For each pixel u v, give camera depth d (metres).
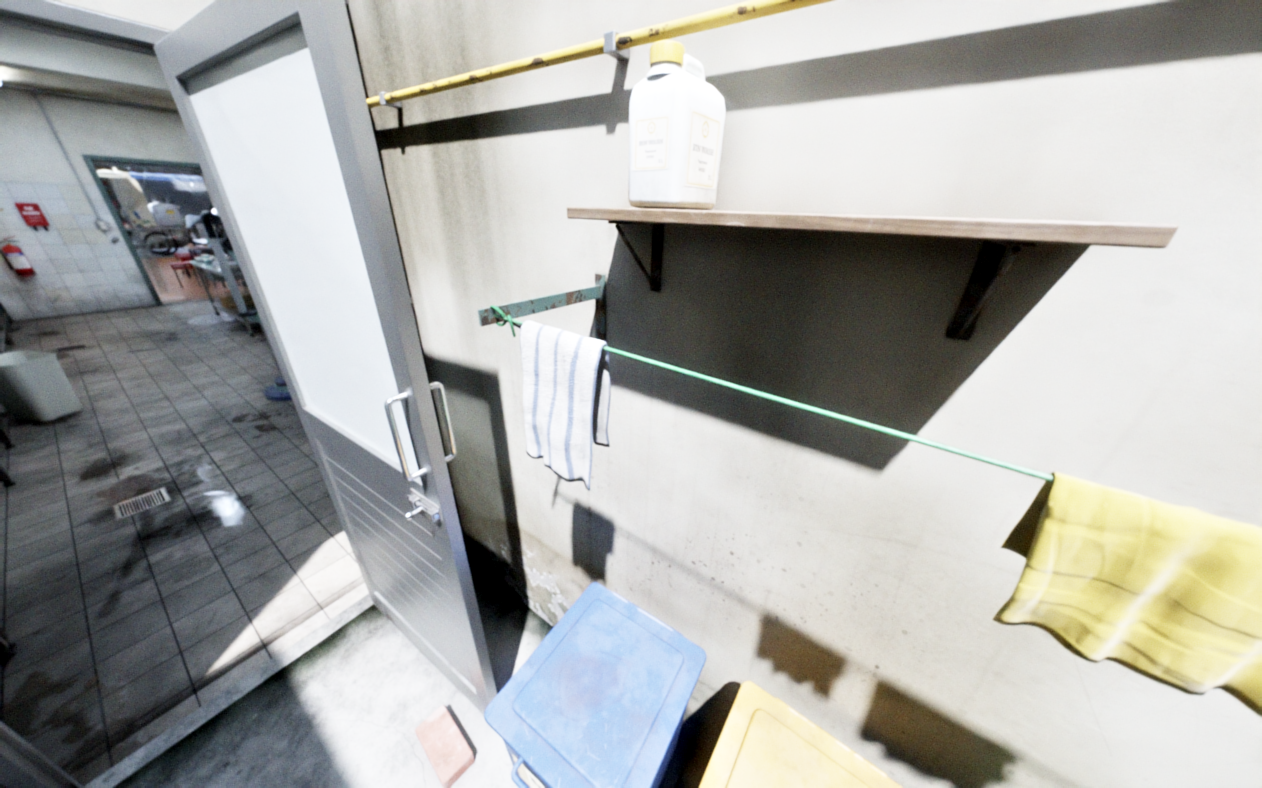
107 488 2.383
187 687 1.431
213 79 0.824
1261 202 0.383
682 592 1.100
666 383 0.882
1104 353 0.477
